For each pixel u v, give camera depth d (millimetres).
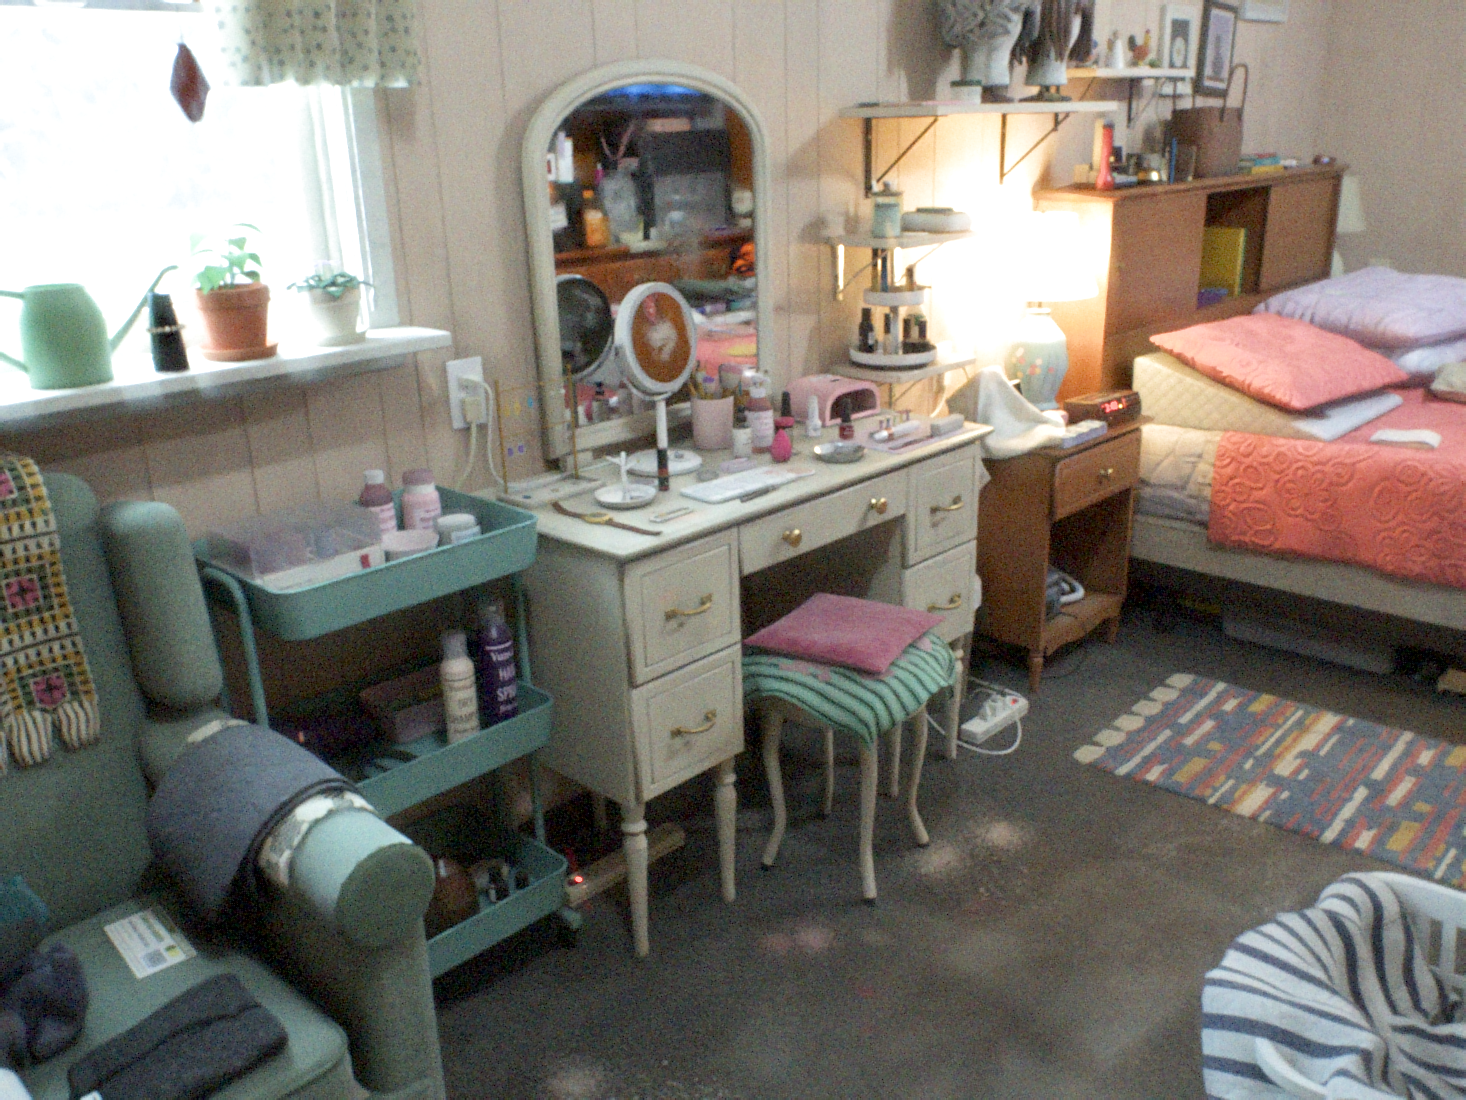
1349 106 4460
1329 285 3809
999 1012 1987
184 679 1570
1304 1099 1506
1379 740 2790
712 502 2057
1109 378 3298
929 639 2291
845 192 2730
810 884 2334
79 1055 1315
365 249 1924
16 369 1556
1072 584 3336
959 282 3114
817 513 2189
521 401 2215
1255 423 3092
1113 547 3276
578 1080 1872
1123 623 3476
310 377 1899
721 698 2105
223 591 1729
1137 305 3339
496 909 1977
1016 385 3105
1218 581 3216
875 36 2694
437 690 2125
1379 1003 1798
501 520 1957
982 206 3117
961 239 2727
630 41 2223
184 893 1523
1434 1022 1837
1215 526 3149
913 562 2440
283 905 1460
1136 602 3575
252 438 1869
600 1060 1910
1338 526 2944
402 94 1929
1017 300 3325
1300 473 2982
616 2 2184
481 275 2100
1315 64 4415
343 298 1805
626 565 1886
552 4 2090
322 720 1938
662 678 1995
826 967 2104
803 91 2569
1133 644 3338
